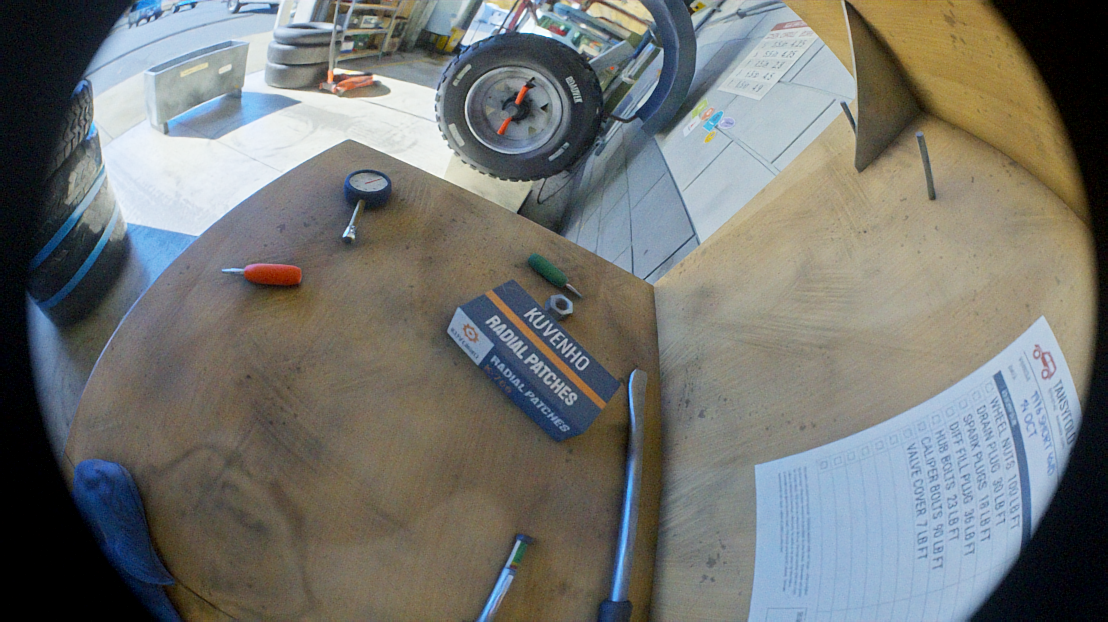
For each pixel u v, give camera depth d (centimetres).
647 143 119.7
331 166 34.2
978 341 7.9
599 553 22.0
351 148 38.4
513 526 20.9
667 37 93.1
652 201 84.5
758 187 44.4
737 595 13.8
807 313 24.5
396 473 19.4
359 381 22.3
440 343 28.7
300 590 8.9
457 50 443.5
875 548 8.0
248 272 19.5
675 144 88.9
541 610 16.1
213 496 9.3
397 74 277.9
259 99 141.0
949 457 7.0
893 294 16.3
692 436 30.3
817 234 26.4
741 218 40.1
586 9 1118.7
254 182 109.5
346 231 27.9
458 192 44.3
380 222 33.4
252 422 15.0
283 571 9.2
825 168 27.4
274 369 18.4
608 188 141.4
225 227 20.9
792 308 26.5
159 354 11.2
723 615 13.1
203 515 7.6
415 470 20.3
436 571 15.5
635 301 49.3
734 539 18.3
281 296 22.0
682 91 84.8
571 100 103.3
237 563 7.1
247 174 108.6
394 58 315.8
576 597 18.0
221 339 16.4
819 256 25.4
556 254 46.5
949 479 6.1
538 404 26.3
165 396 10.2
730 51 79.7
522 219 47.9
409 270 31.8
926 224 14.0
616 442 31.3
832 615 6.4
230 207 94.7
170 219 68.2
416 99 251.7
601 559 21.6
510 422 27.2
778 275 29.9
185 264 16.2
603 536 23.4
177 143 79.4
